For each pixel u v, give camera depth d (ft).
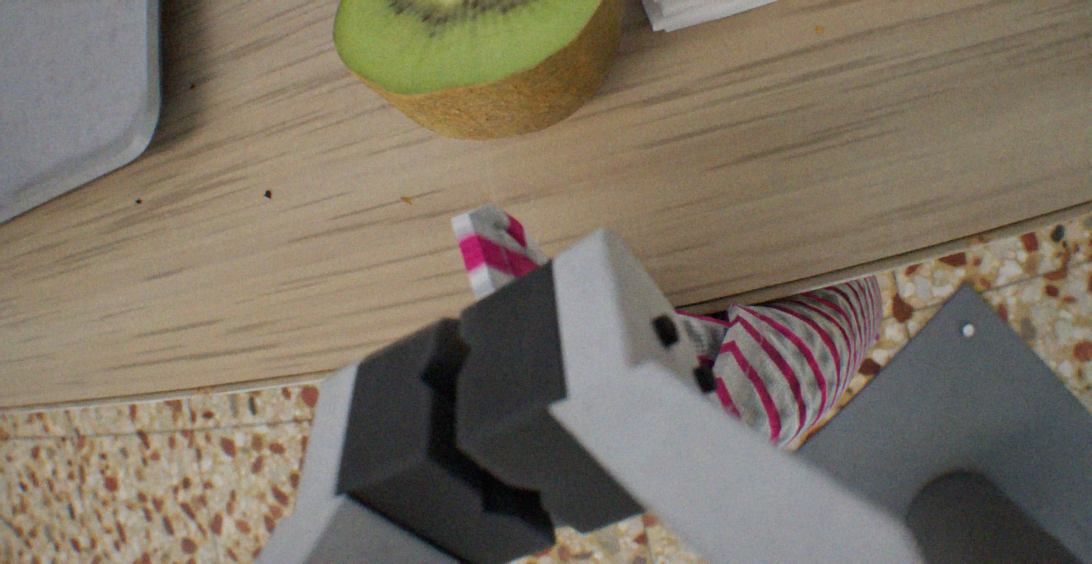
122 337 0.594
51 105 0.677
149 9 0.565
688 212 0.464
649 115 0.483
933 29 0.435
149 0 0.568
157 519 4.024
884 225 0.426
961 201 0.413
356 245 0.532
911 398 2.900
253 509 3.813
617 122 0.489
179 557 3.927
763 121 0.460
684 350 0.190
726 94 0.470
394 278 0.518
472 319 0.181
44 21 0.710
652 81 0.486
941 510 2.482
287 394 3.862
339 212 0.541
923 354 2.919
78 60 0.673
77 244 0.633
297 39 0.583
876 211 0.429
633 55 0.493
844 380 0.535
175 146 0.608
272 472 3.813
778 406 0.359
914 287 3.018
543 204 0.494
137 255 0.603
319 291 0.535
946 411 2.841
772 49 0.466
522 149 0.505
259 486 3.825
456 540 0.172
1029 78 0.411
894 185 0.428
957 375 2.855
